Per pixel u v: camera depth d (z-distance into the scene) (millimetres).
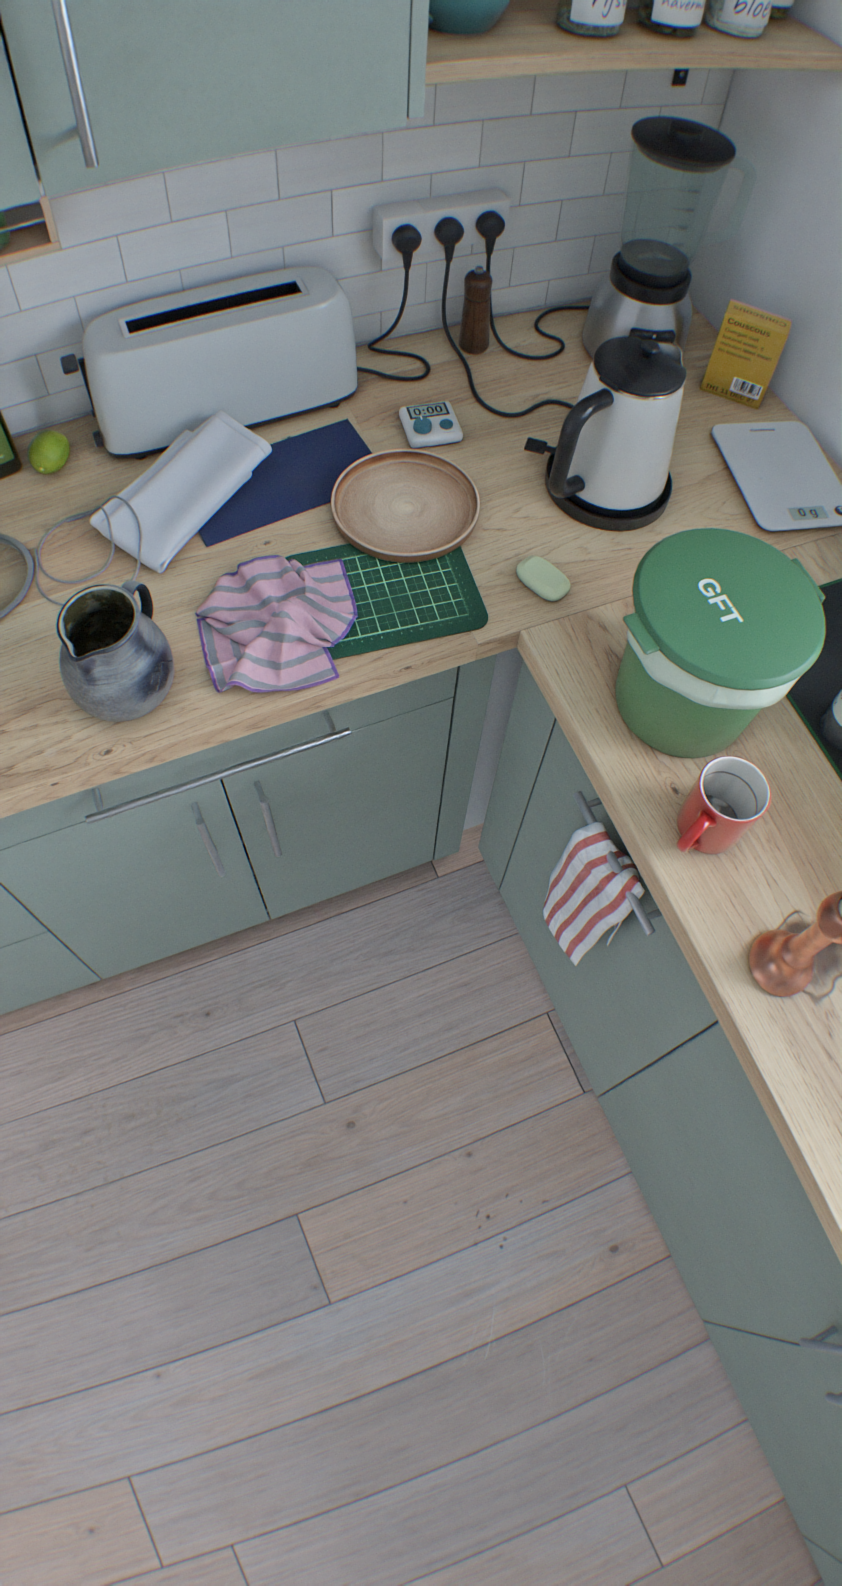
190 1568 1297
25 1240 1562
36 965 1532
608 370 1070
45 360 1200
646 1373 1500
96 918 1466
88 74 633
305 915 1906
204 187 1077
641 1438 1441
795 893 990
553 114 1160
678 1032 1177
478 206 1214
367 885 1944
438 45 862
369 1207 1634
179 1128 1686
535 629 1147
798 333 1304
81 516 1203
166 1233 1590
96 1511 1333
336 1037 1787
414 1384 1483
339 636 1106
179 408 1209
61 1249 1560
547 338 1436
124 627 1071
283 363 1216
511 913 1805
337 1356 1501
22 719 1054
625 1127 1538
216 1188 1636
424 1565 1322
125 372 1129
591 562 1204
